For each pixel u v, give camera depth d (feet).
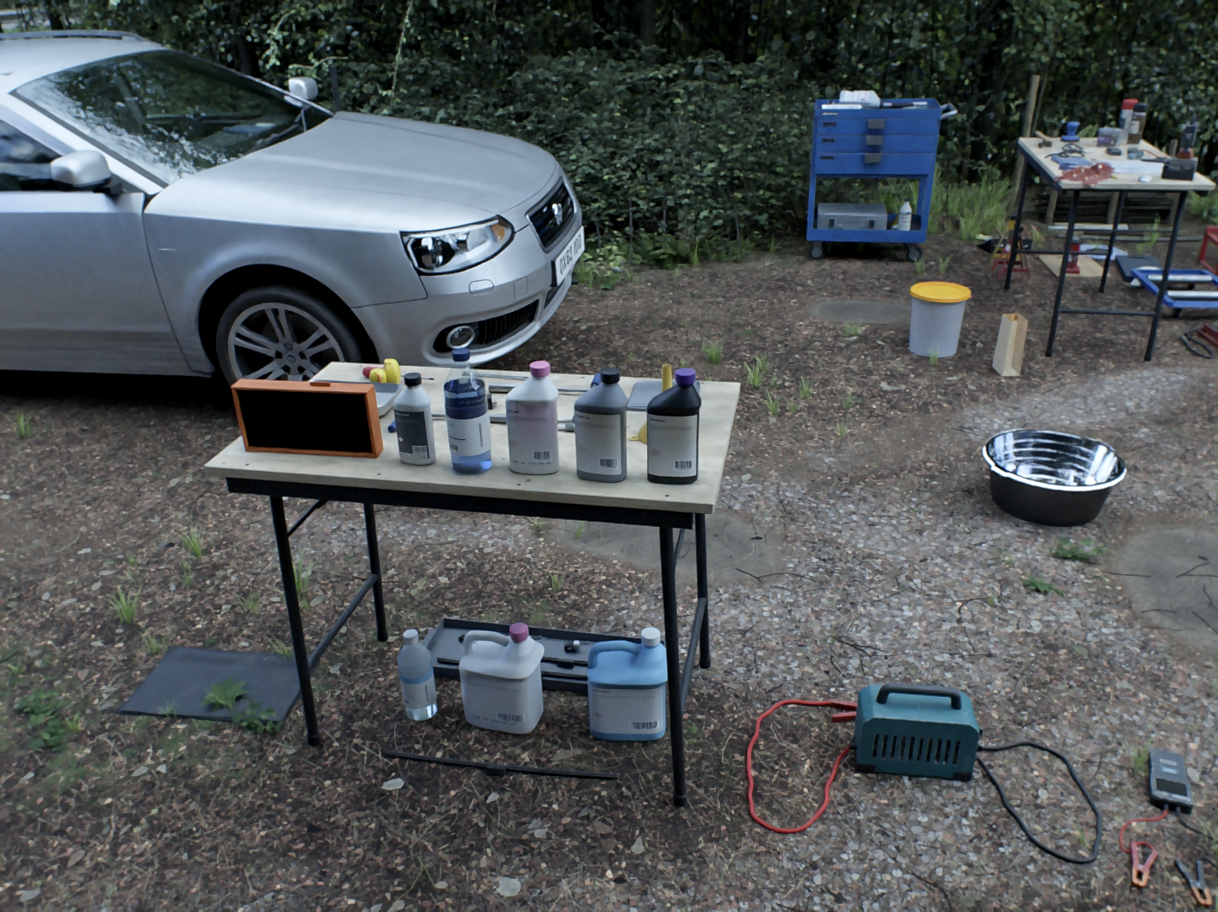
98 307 13.236
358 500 6.590
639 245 21.865
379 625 9.230
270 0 27.367
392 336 12.752
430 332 12.777
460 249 12.505
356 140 14.578
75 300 13.249
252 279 14.065
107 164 12.455
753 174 21.408
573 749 7.953
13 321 13.670
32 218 12.882
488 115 23.822
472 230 12.674
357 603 8.595
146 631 9.147
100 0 33.271
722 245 21.047
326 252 12.290
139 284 12.914
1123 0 25.211
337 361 13.331
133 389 15.210
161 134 17.730
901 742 7.482
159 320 13.160
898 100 20.086
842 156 19.380
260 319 13.704
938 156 23.744
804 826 7.145
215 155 13.634
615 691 7.775
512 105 23.955
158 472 12.634
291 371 13.298
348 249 12.262
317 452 6.788
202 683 8.812
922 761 7.501
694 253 20.640
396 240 12.246
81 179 12.092
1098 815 7.156
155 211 12.515
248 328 13.150
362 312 12.519
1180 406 13.506
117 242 12.731
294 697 8.605
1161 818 7.138
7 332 13.787
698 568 8.357
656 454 6.179
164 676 8.913
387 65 23.589
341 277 12.358
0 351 14.100
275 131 14.892
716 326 17.011
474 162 14.372
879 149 19.183
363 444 6.734
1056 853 6.869
